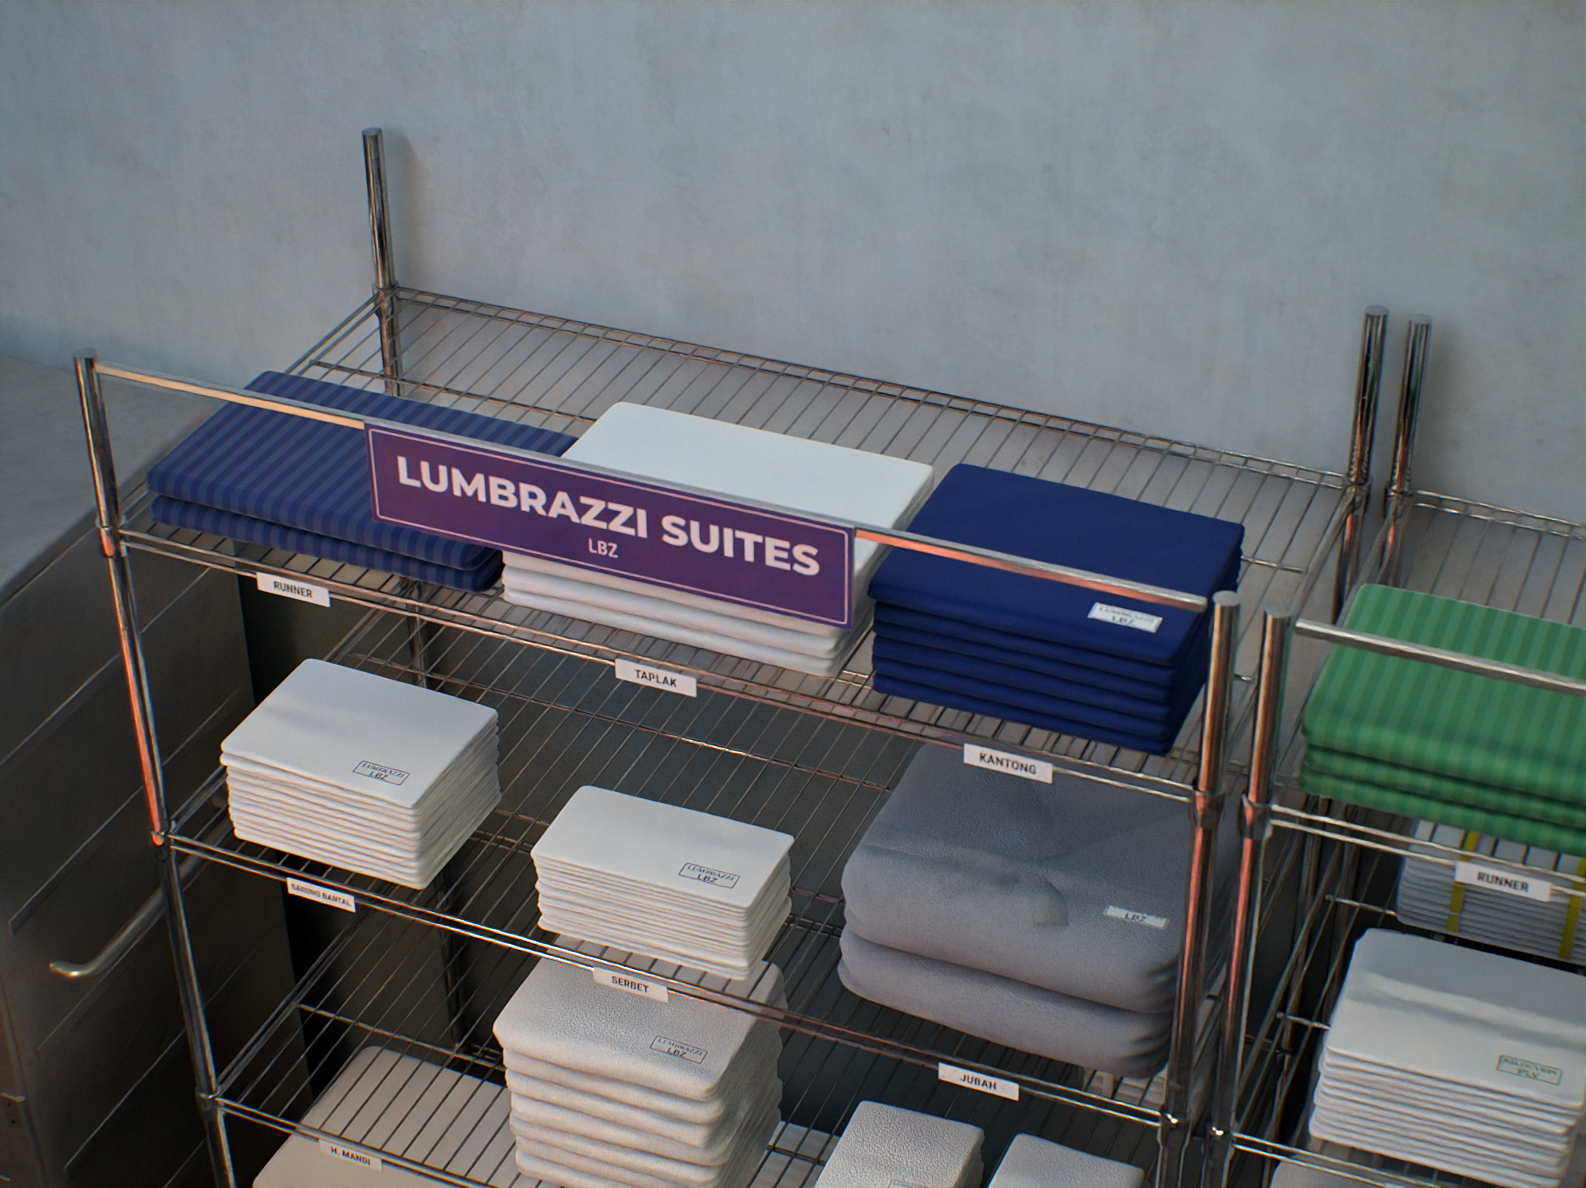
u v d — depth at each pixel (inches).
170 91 131.62
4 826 124.61
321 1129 138.45
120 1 130.01
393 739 119.40
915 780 113.95
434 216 129.27
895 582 100.60
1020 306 119.39
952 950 107.83
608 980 115.17
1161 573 100.91
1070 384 120.41
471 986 155.96
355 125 128.35
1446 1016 104.15
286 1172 135.90
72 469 128.66
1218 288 115.16
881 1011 144.27
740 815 141.05
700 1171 121.41
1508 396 112.35
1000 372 121.50
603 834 115.15
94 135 134.92
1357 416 113.68
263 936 149.62
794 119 119.01
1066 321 118.87
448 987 154.08
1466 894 113.96
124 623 115.67
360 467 112.39
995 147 115.89
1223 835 110.86
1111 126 113.27
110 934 134.98
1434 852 114.32
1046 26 112.09
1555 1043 102.80
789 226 121.91
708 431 112.21
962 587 100.27
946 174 117.48
